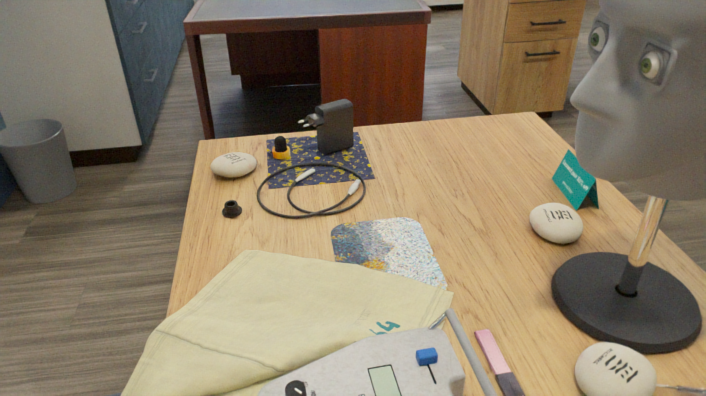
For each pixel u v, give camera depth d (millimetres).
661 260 671
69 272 1850
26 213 2165
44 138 2297
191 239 737
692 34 383
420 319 597
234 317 605
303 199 813
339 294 633
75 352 1551
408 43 1916
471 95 2982
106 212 2153
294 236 736
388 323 594
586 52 3576
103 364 1512
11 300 1742
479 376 443
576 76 3223
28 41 2141
